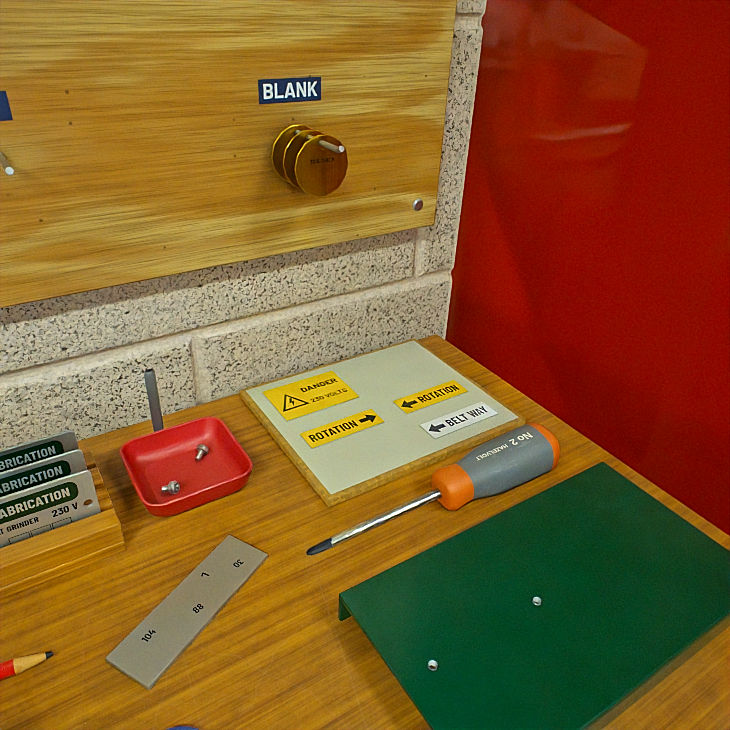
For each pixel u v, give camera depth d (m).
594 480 0.388
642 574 0.327
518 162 0.771
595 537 0.348
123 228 0.377
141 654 0.297
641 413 0.712
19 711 0.275
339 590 0.336
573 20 0.657
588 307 0.737
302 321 0.504
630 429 0.731
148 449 0.416
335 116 0.419
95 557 0.343
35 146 0.333
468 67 0.477
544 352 0.817
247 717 0.277
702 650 0.313
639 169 0.637
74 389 0.425
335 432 0.441
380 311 0.545
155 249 0.394
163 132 0.364
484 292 0.886
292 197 0.430
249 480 0.406
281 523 0.375
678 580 0.325
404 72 0.432
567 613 0.305
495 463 0.386
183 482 0.399
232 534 0.366
